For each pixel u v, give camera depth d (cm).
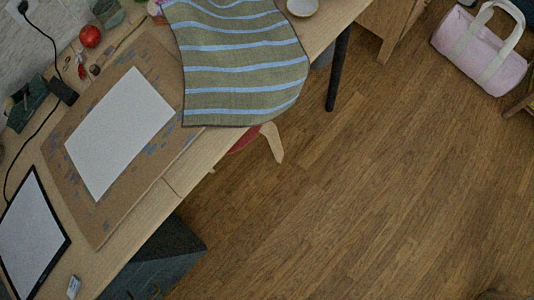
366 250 107.6
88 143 49.7
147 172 47.8
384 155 125.0
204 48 49.0
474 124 130.7
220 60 50.7
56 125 51.3
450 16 130.3
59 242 40.3
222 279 101.9
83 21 59.2
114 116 52.4
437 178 119.9
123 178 47.1
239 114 53.4
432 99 136.6
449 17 130.5
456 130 129.5
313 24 62.8
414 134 129.0
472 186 117.5
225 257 106.1
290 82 57.2
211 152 50.6
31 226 40.7
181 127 51.6
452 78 141.9
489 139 127.1
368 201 116.5
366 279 102.2
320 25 62.7
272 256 106.9
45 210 42.9
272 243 109.2
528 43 154.6
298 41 59.7
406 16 106.6
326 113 133.7
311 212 114.9
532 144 124.9
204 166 49.5
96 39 59.4
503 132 128.5
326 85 139.8
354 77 141.7
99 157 48.5
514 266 98.4
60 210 43.9
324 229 111.8
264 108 54.5
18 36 46.1
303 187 119.4
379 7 113.4
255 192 118.4
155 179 47.3
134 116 52.4
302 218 113.8
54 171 46.6
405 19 108.3
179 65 57.5
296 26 62.5
